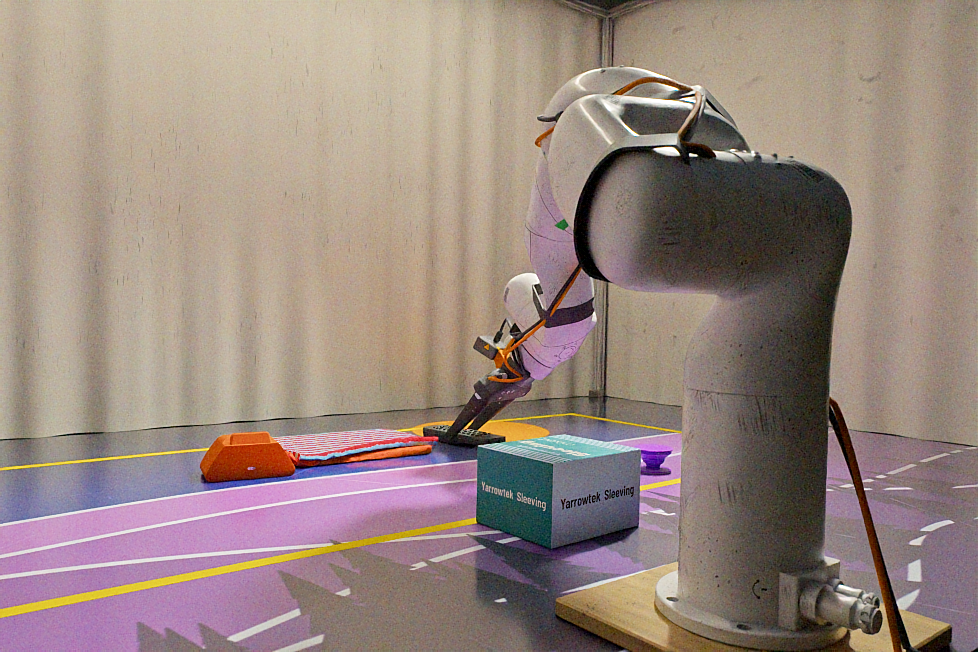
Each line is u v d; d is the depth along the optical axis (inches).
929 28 53.94
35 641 18.64
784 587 18.21
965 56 52.19
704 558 19.13
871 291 57.07
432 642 19.05
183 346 53.26
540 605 21.62
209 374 54.09
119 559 24.81
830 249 18.34
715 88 67.92
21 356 46.82
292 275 57.97
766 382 18.23
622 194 17.83
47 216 47.37
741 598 18.50
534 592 22.62
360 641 19.02
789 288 18.46
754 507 18.37
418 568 24.54
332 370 60.61
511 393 46.21
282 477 37.45
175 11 52.20
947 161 52.92
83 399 49.48
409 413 62.18
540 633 19.72
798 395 18.25
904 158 55.52
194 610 20.75
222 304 54.56
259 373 56.44
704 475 19.15
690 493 19.64
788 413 18.24
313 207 58.50
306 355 58.47
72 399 49.08
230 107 54.70
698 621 18.55
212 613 20.57
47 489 34.03
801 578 18.05
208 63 53.44
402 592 22.40
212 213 53.91
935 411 53.42
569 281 36.94
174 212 52.62
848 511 33.05
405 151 63.93
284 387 58.11
